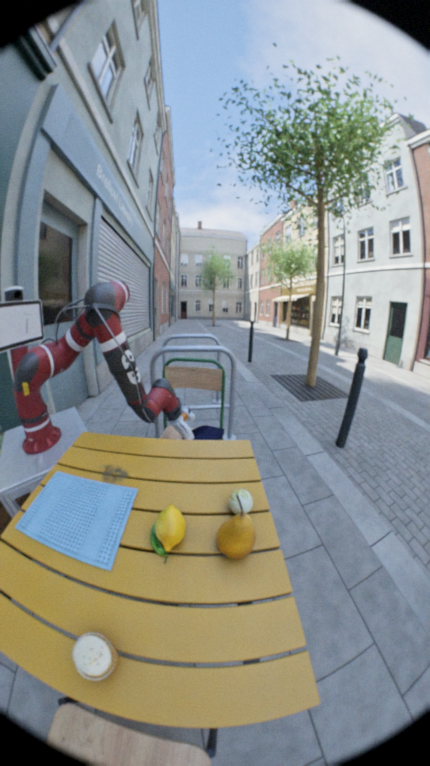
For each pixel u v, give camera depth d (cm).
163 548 27.3
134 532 29.4
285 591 20.0
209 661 11.2
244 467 48.2
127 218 303.0
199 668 10.3
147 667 9.5
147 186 426.2
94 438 54.6
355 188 197.0
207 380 108.7
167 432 108.0
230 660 11.4
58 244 147.2
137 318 504.5
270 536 29.9
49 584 15.3
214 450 54.6
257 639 13.8
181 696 6.6
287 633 13.9
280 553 26.5
